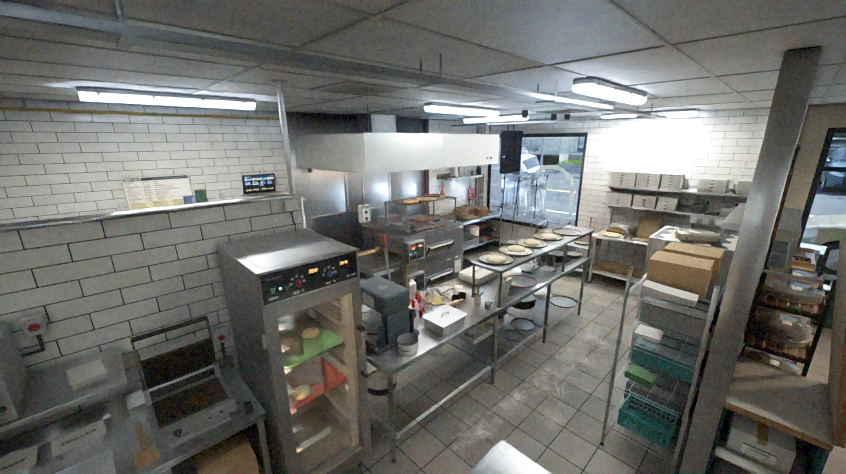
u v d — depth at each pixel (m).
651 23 1.285
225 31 1.352
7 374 1.528
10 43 1.493
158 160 4.131
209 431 1.984
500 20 1.245
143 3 1.073
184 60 1.829
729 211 4.898
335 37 1.439
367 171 4.012
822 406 2.115
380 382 3.243
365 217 4.358
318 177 5.574
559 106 4.477
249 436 2.772
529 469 1.744
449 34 1.407
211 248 2.320
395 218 5.723
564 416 3.250
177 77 2.309
